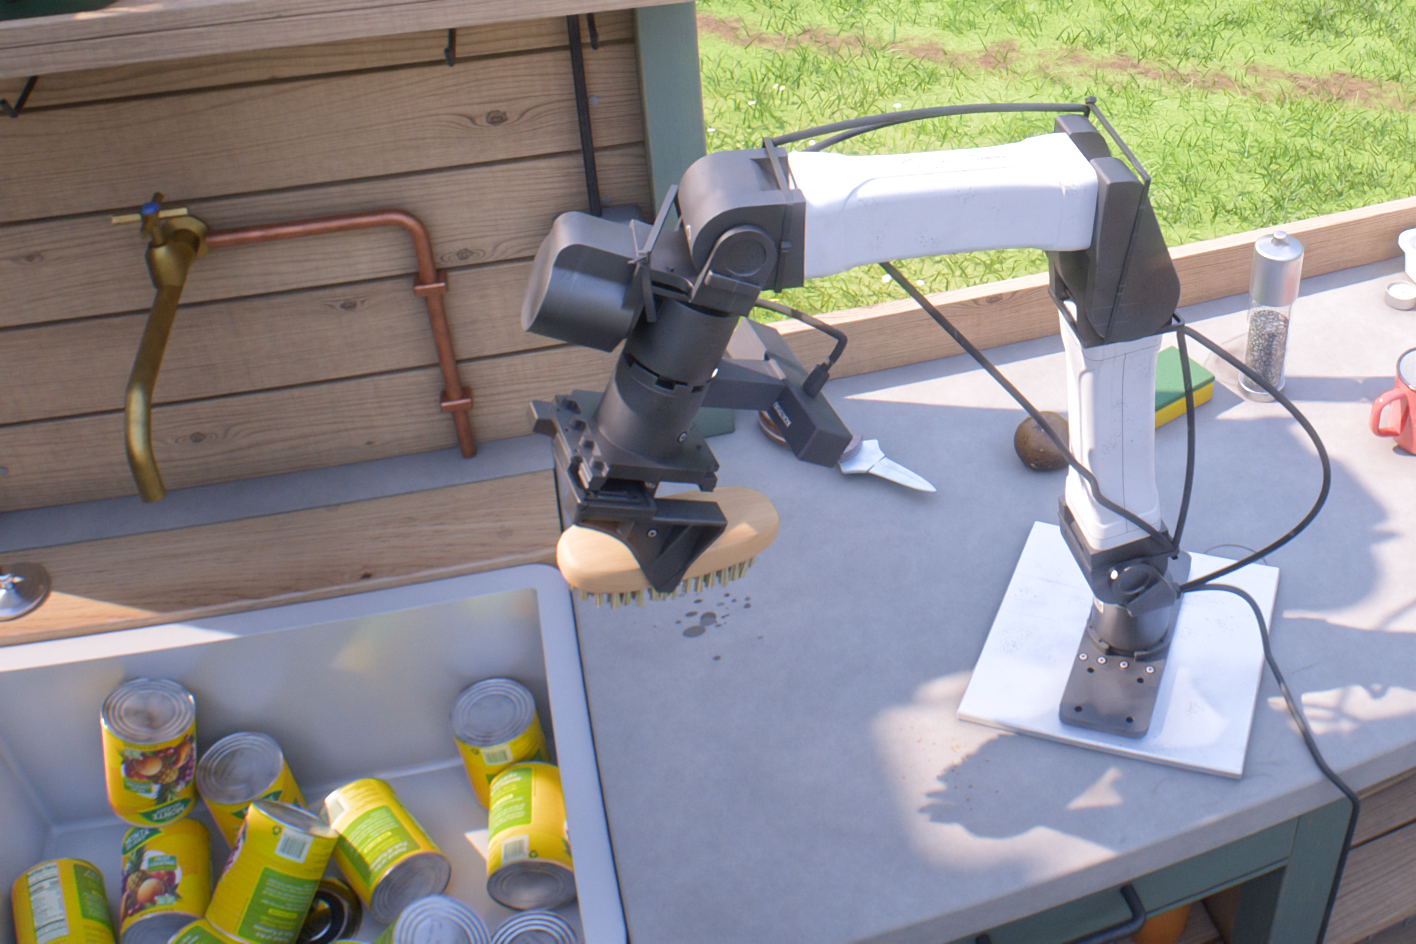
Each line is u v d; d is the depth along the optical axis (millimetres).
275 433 1093
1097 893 938
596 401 784
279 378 1077
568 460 732
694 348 749
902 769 919
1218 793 921
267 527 1047
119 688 897
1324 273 1583
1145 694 982
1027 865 853
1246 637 1054
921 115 844
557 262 706
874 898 817
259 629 955
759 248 731
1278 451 1288
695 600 1049
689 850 833
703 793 878
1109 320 847
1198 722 970
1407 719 992
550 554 1080
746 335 861
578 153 1135
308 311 1069
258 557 1013
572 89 1109
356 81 1022
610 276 722
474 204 1105
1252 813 918
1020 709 970
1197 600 1089
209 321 1031
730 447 1229
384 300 1098
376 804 952
